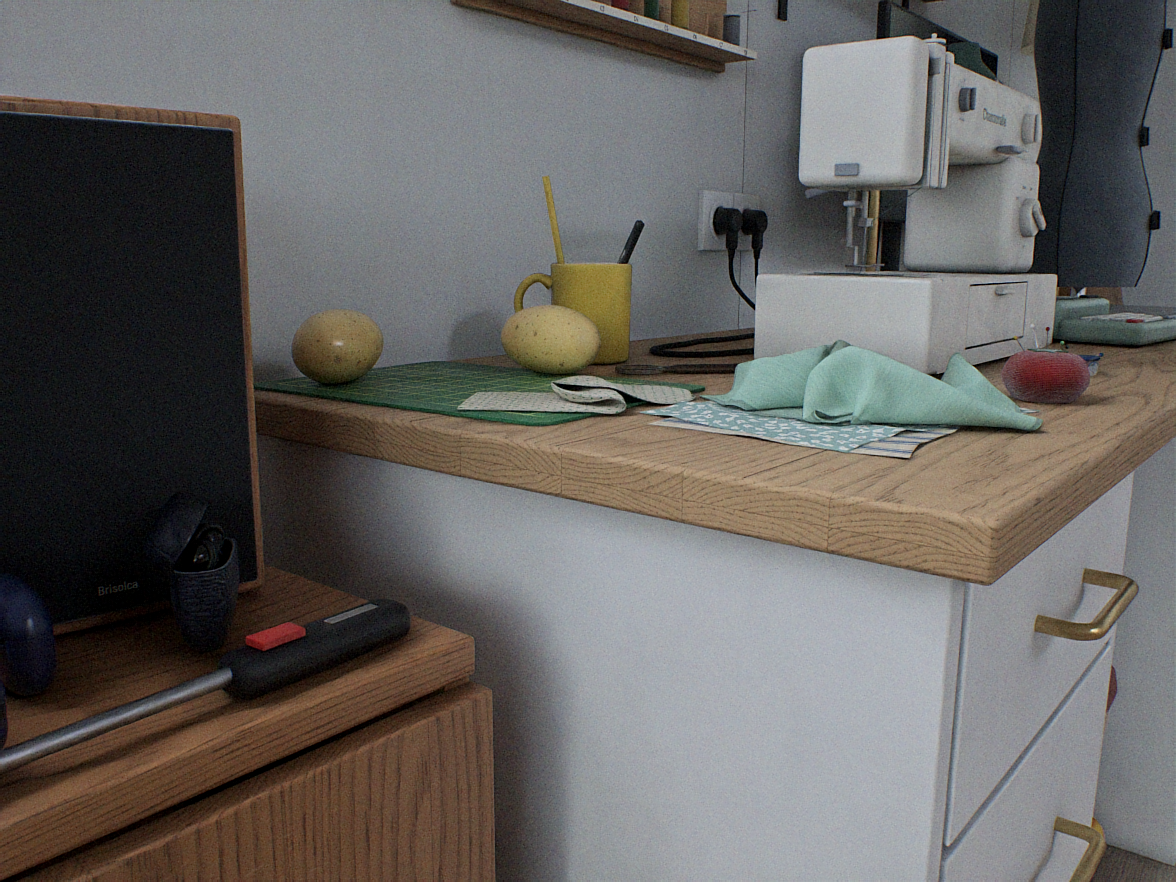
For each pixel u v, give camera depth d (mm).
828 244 1700
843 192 1720
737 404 691
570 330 836
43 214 469
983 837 536
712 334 1327
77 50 722
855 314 885
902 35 1457
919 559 442
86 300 488
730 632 523
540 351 841
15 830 351
